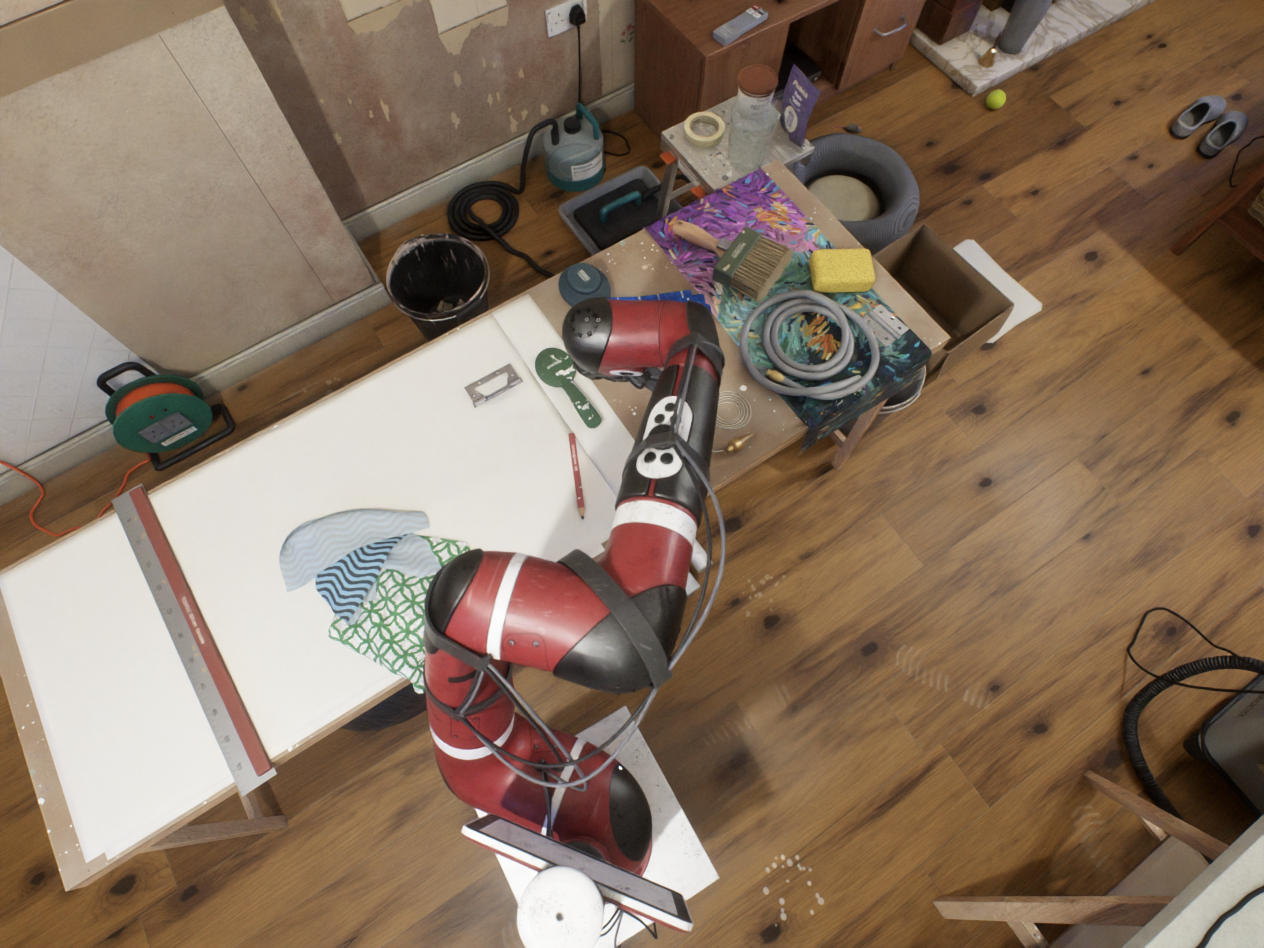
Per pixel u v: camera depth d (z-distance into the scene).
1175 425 2.104
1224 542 1.965
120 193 1.542
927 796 1.729
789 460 2.071
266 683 1.129
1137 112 2.591
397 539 1.197
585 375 1.007
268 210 1.785
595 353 0.873
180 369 2.037
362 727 1.647
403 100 2.078
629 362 0.882
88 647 1.153
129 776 1.078
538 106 2.377
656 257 1.442
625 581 0.647
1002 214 2.411
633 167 2.502
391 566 1.161
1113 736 1.776
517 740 0.909
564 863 0.734
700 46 2.048
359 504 1.244
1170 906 0.968
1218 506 2.006
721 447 1.280
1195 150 2.519
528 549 1.210
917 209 2.287
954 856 1.678
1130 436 2.091
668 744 1.780
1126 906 1.186
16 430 1.882
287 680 1.131
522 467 1.268
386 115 2.086
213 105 1.505
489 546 1.213
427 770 1.761
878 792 1.733
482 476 1.262
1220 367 2.178
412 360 1.354
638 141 2.548
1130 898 1.188
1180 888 1.421
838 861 1.677
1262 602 1.900
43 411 1.883
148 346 1.910
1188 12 2.801
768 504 2.020
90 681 1.132
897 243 2.084
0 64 1.230
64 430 1.974
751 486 2.041
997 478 2.044
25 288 1.589
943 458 2.069
